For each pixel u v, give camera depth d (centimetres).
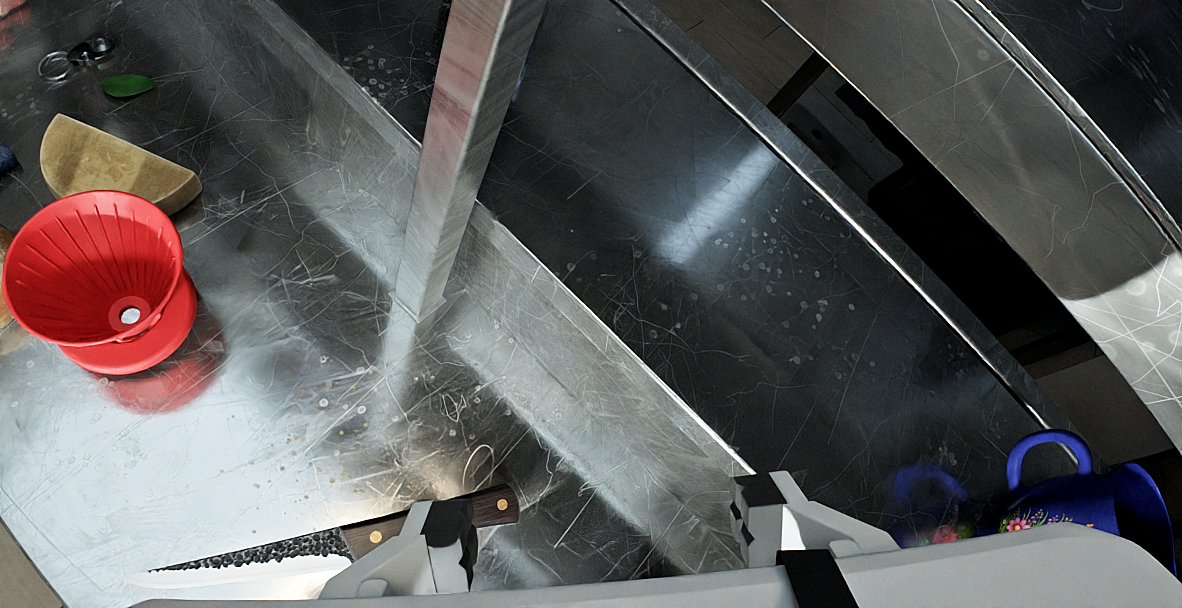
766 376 46.5
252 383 44.7
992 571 9.5
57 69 48.3
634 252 46.9
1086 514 40.0
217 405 43.1
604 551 49.1
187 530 39.1
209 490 40.7
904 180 153.7
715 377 44.7
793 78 147.6
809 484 43.9
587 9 57.0
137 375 41.8
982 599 8.9
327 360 47.4
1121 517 44.0
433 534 13.7
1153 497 41.3
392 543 13.4
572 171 48.0
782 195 55.8
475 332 52.9
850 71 16.3
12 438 36.9
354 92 44.8
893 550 10.6
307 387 46.0
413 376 49.4
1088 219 14.4
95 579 35.7
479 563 45.3
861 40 15.6
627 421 50.1
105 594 35.6
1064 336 141.0
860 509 44.6
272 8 44.8
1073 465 56.4
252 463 42.4
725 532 51.3
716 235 50.7
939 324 56.7
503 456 49.3
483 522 45.2
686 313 46.2
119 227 39.4
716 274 48.9
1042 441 45.1
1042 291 133.4
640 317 44.6
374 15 47.4
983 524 48.6
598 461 52.1
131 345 40.4
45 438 37.8
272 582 39.8
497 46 25.3
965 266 136.1
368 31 46.5
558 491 49.8
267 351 46.0
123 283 42.4
